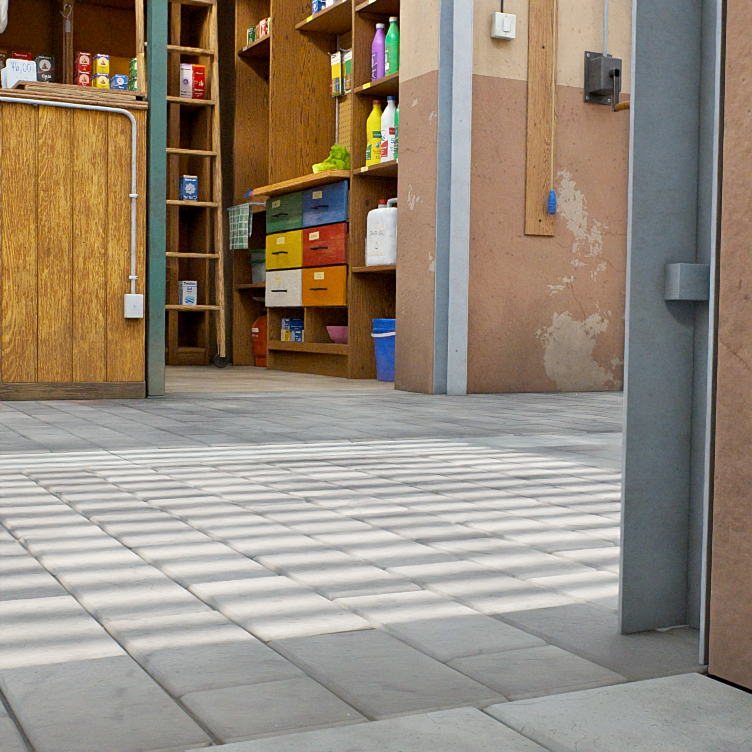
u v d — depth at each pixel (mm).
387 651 866
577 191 4162
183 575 1109
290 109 5641
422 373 3985
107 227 3432
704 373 924
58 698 741
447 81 3899
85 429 2521
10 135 3296
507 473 1888
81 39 6014
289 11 5614
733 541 794
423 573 1134
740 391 787
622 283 4271
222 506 1514
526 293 4086
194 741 672
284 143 5636
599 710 736
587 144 4171
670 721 717
